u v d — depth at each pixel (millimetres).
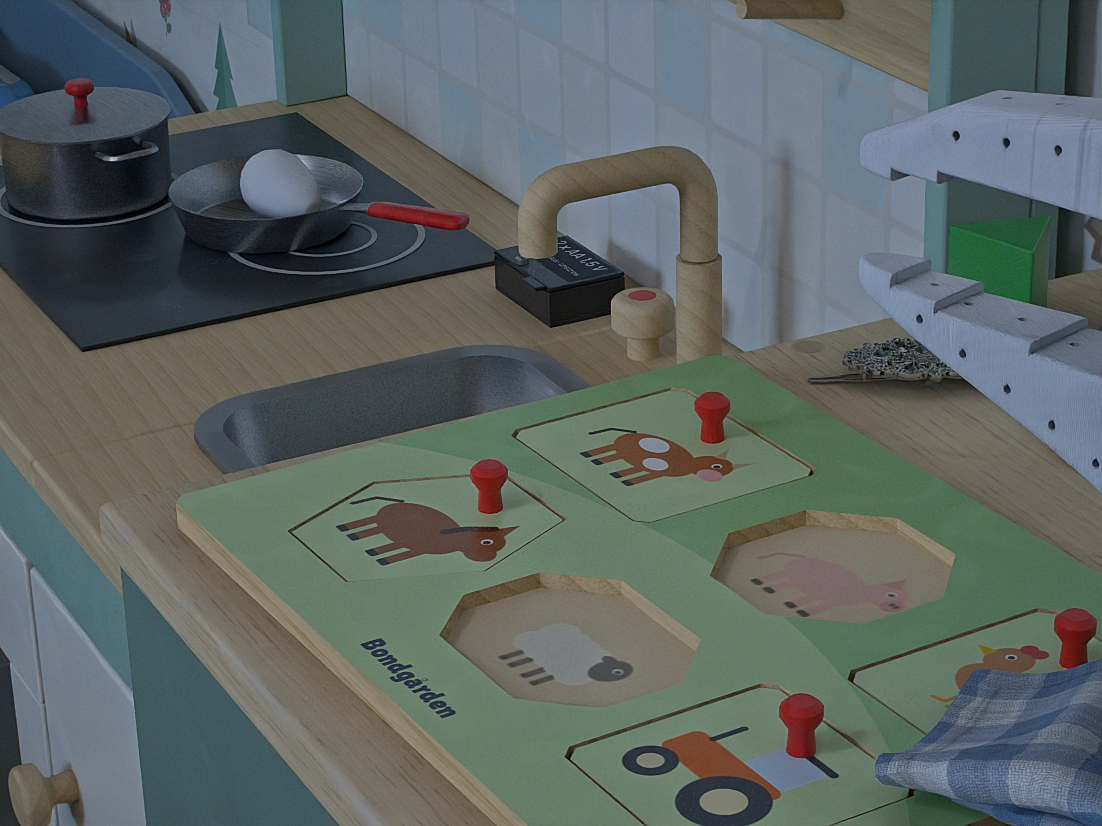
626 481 935
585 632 850
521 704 801
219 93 2125
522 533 901
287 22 1773
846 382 1027
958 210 1142
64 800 1422
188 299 1488
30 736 1494
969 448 972
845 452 950
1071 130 429
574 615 861
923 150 452
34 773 1410
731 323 1414
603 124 1494
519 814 748
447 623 848
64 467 1307
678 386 1004
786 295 1358
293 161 1570
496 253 1486
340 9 1787
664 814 747
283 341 1439
